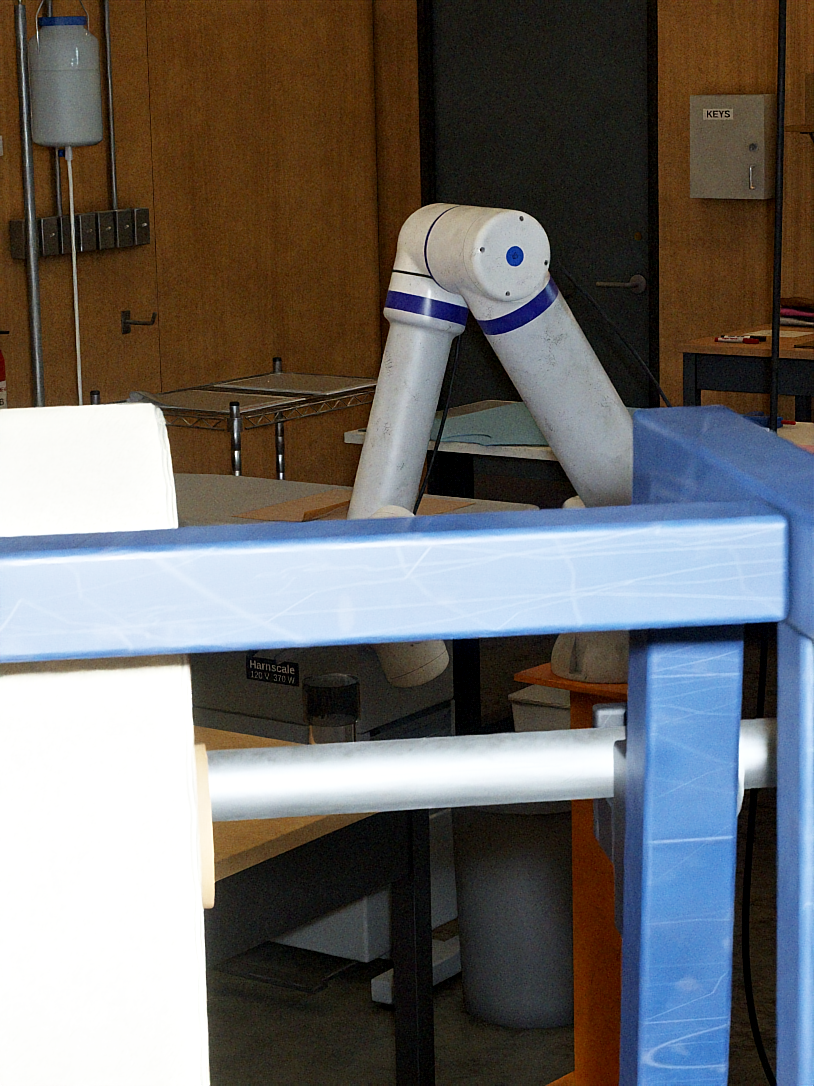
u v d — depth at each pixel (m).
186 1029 0.790
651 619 0.678
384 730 5.419
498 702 7.371
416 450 4.045
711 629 0.853
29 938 0.778
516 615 0.672
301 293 9.164
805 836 0.696
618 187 8.934
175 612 0.660
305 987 5.027
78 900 0.779
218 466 8.877
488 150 9.209
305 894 3.419
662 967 0.889
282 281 9.071
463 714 6.903
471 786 0.930
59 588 0.655
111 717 0.789
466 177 9.280
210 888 0.911
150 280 8.510
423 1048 3.669
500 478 9.408
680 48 8.678
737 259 8.686
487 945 4.959
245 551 0.660
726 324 8.750
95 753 0.785
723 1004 0.896
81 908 0.779
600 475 4.039
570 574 0.672
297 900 3.406
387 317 4.050
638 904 0.887
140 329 8.492
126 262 8.408
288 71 8.995
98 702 0.790
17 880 0.777
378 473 4.037
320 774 0.923
